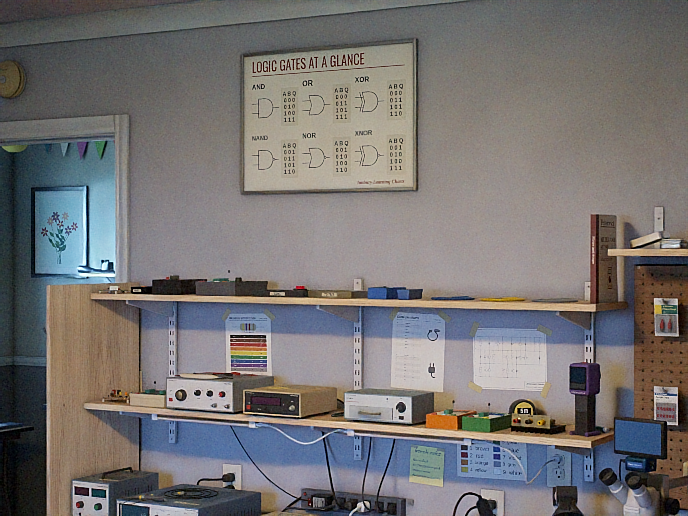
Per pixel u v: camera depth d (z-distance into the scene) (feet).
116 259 15.029
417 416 12.284
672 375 11.830
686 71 11.836
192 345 14.556
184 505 12.876
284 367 13.966
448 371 13.020
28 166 25.541
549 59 12.474
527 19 12.580
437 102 13.055
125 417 14.638
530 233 12.582
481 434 11.805
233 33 14.251
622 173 12.133
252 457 14.176
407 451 13.252
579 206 12.339
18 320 25.702
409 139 13.181
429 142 13.102
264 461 14.100
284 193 13.900
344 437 13.611
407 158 13.194
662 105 11.945
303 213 13.833
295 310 13.892
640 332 11.971
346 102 13.535
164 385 14.751
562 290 12.429
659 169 11.963
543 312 12.524
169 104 14.684
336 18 13.616
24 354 25.632
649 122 12.005
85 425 14.096
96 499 13.728
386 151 13.310
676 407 11.665
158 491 13.629
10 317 25.689
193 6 14.342
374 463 13.440
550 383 12.496
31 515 25.572
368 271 13.455
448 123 12.998
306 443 12.839
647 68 12.011
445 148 13.016
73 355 13.934
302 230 13.841
